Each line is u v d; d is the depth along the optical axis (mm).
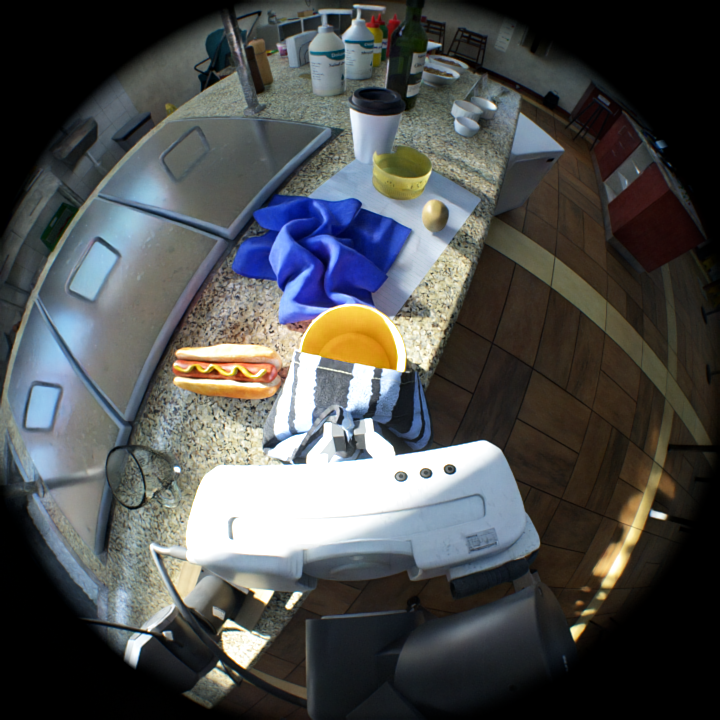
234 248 352
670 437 1159
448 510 118
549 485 1129
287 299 304
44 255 1061
